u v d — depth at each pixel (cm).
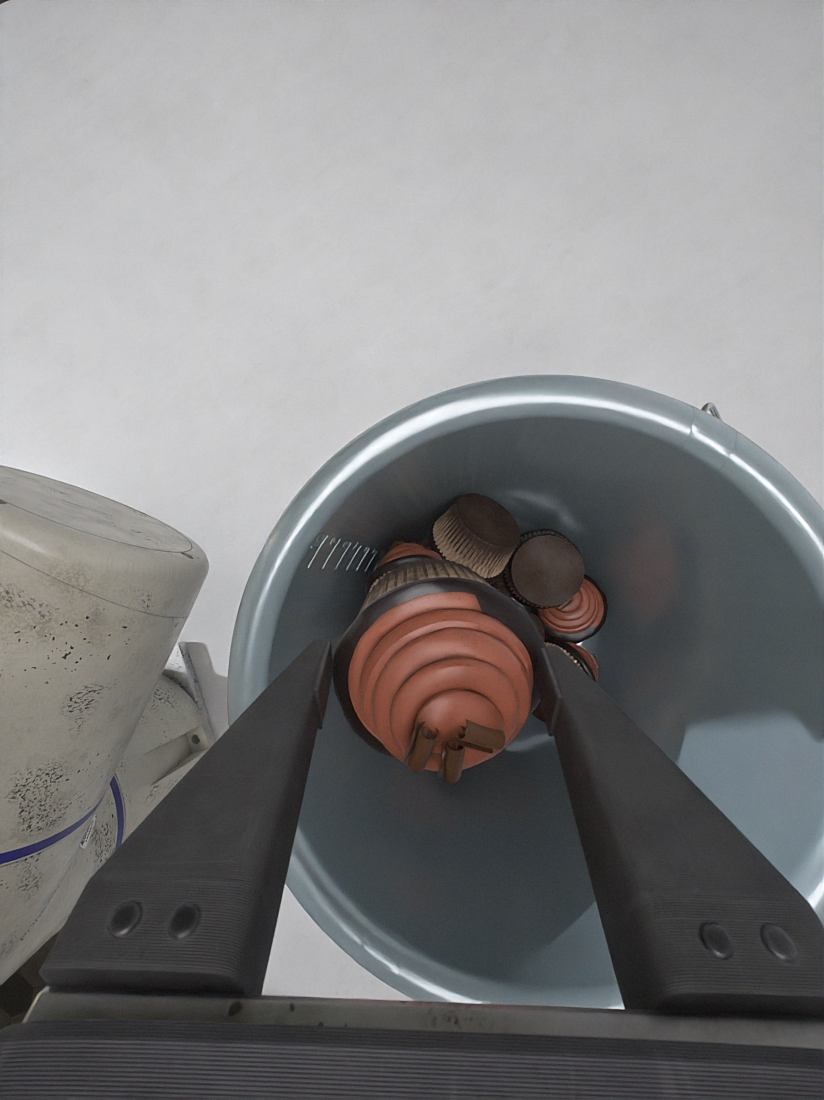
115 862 8.3
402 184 50.1
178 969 7.0
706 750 27.4
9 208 53.8
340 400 49.6
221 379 50.8
